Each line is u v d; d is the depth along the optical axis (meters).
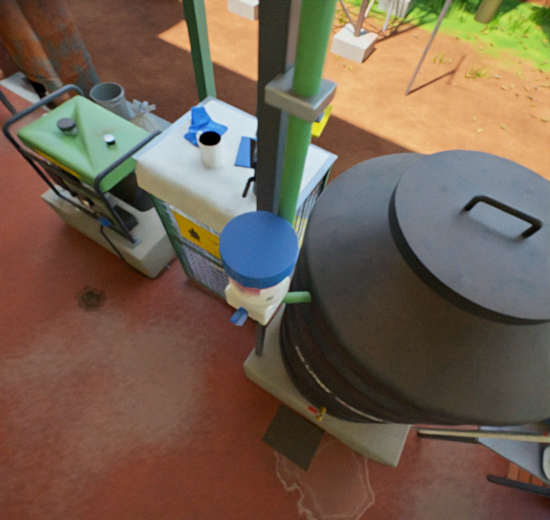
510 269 0.537
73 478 1.407
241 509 1.400
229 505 1.403
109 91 2.484
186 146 1.118
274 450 1.522
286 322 1.147
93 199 1.435
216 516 1.381
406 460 1.544
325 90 0.249
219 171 1.071
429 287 0.546
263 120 0.306
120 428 1.517
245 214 0.373
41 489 1.379
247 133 1.177
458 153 0.676
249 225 0.366
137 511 1.368
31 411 1.523
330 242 0.673
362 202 0.692
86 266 1.926
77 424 1.512
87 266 1.927
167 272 1.949
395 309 0.574
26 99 2.635
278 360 1.395
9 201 2.117
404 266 0.580
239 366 1.704
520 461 1.137
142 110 2.255
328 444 1.553
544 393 0.554
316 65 0.223
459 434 0.966
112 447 1.477
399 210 0.584
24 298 1.797
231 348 1.749
